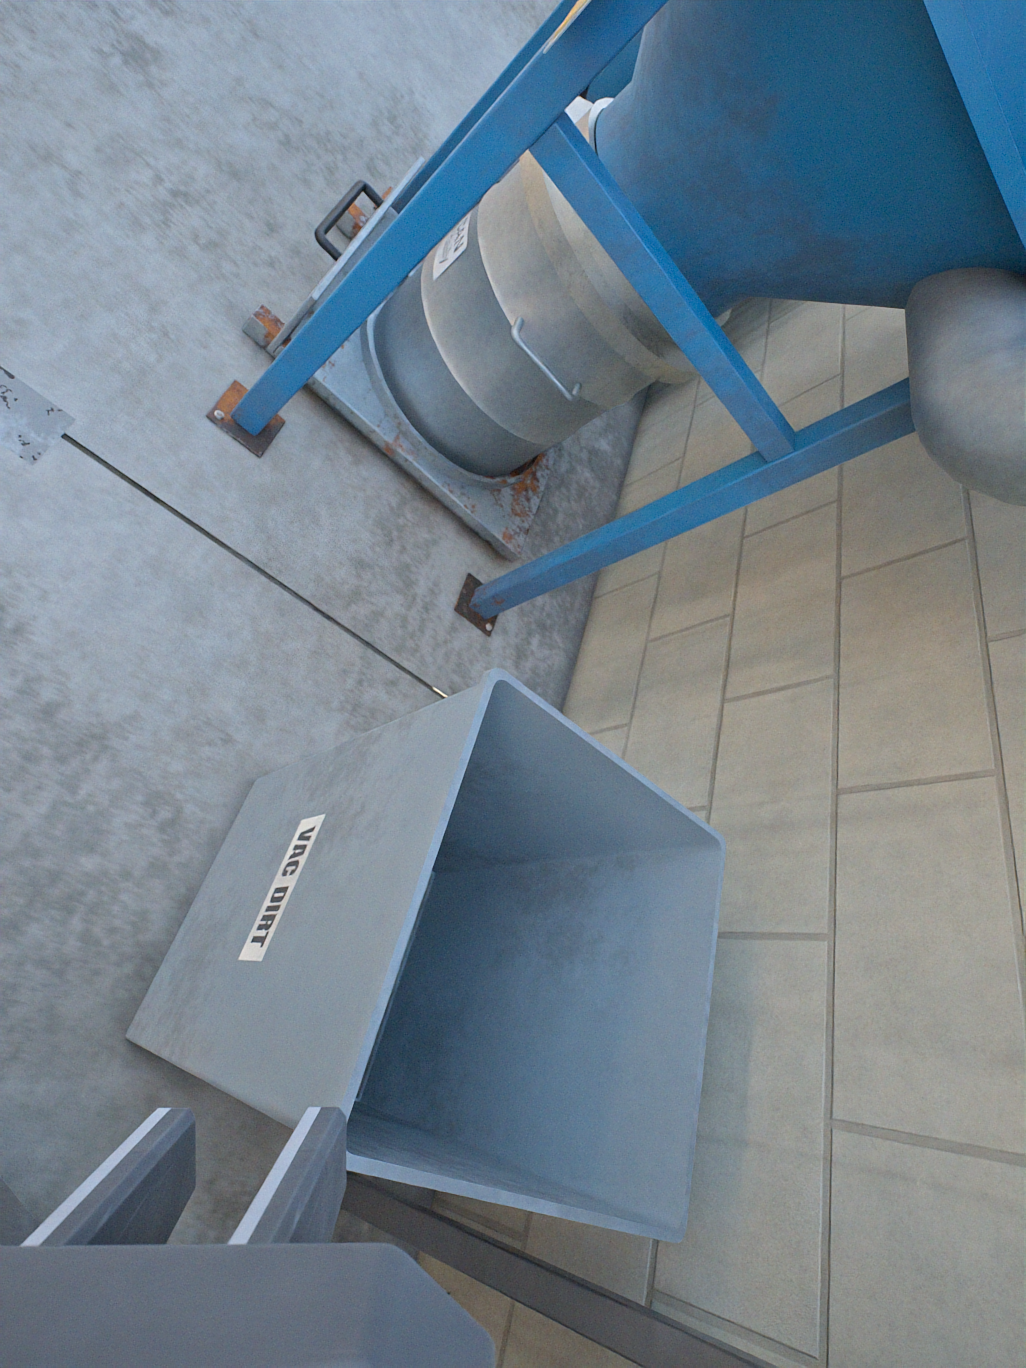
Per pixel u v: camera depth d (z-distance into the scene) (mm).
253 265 1289
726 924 1005
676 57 830
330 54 1575
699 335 874
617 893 949
